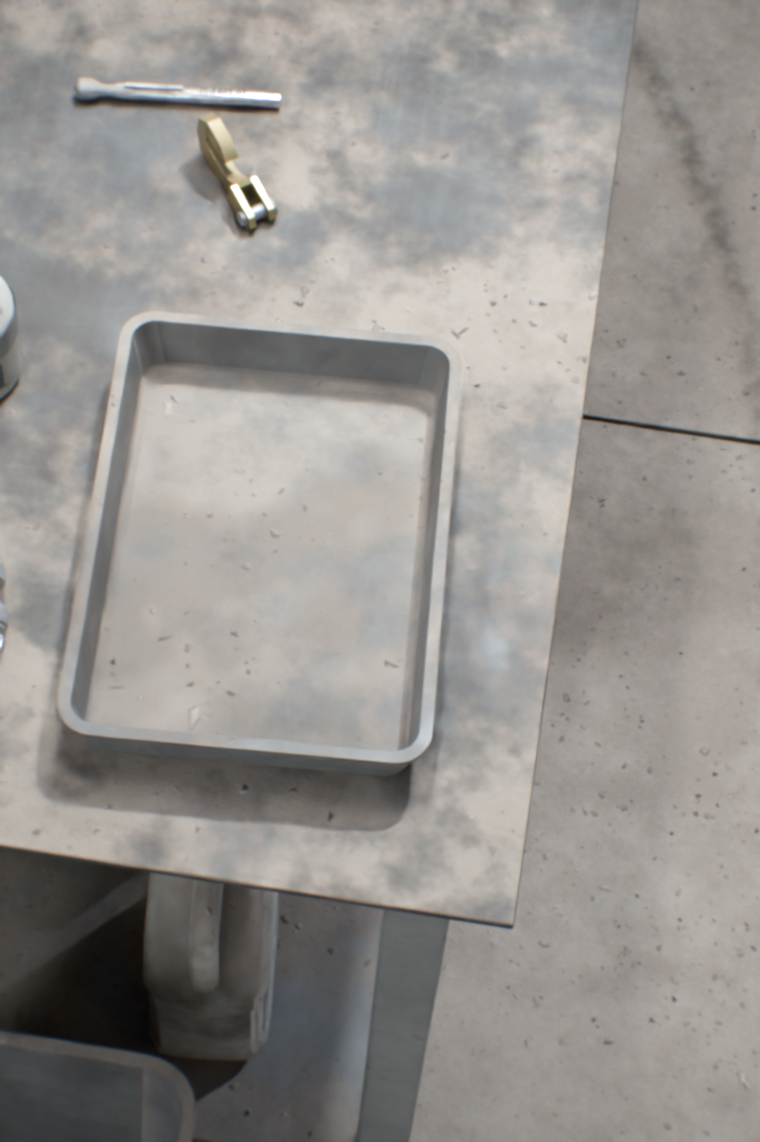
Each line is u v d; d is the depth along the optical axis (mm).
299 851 1544
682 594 2704
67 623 1621
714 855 2541
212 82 1874
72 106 1855
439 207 1820
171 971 2026
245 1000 2036
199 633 1619
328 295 1773
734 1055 2429
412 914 1610
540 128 1865
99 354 1736
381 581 1646
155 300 1763
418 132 1857
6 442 1694
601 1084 2407
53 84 1865
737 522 2756
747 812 2568
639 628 2679
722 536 2746
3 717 1583
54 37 1890
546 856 2531
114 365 1732
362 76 1884
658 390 2846
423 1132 2373
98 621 1606
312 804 1561
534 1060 2416
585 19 1926
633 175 3014
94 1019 2188
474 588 1650
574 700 2628
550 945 2480
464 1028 2430
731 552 2735
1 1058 1887
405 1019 1784
